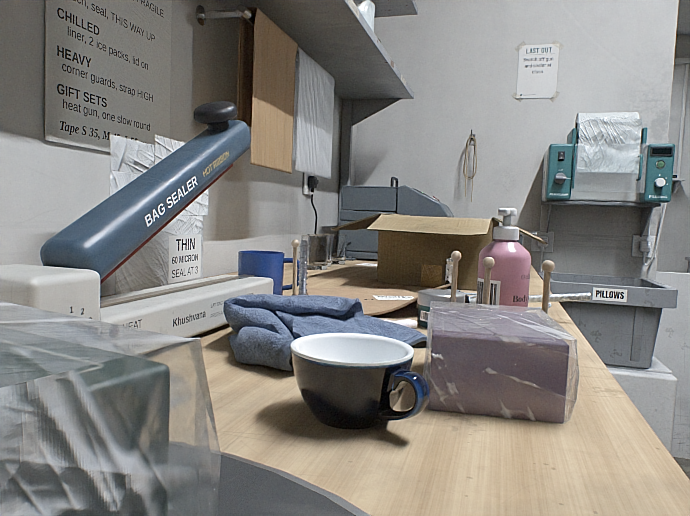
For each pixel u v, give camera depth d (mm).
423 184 2328
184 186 597
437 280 1185
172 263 799
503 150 2226
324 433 367
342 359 432
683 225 5344
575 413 425
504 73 2208
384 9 2044
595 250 2148
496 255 626
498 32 2206
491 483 306
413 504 280
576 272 2172
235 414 395
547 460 338
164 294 607
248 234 1424
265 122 1209
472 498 288
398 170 2356
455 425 391
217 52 1220
